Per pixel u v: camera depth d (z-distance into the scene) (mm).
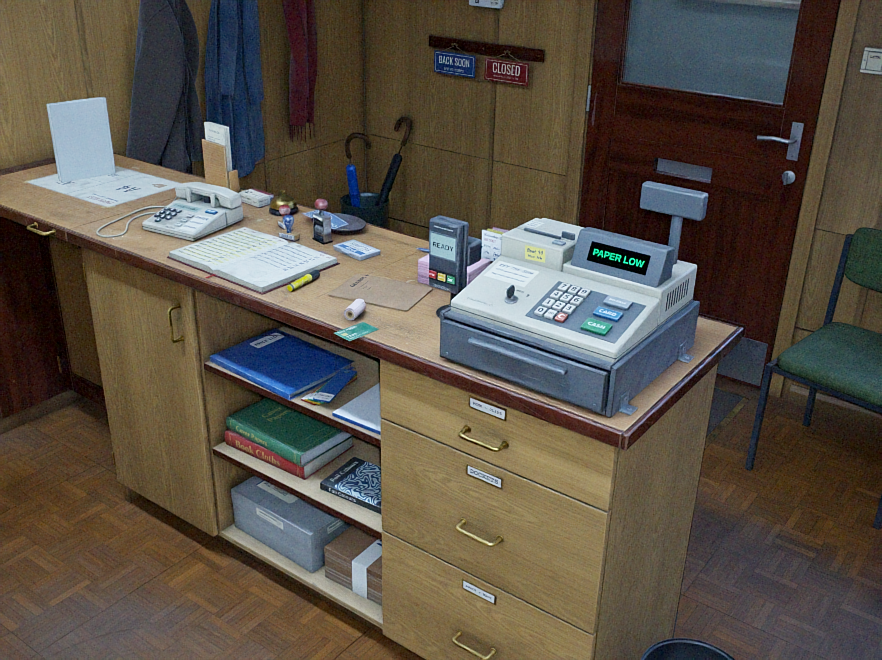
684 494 2221
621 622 2093
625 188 3857
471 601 2160
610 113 3771
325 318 2125
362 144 4596
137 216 2719
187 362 2527
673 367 1941
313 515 2619
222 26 3594
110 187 2975
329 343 2635
